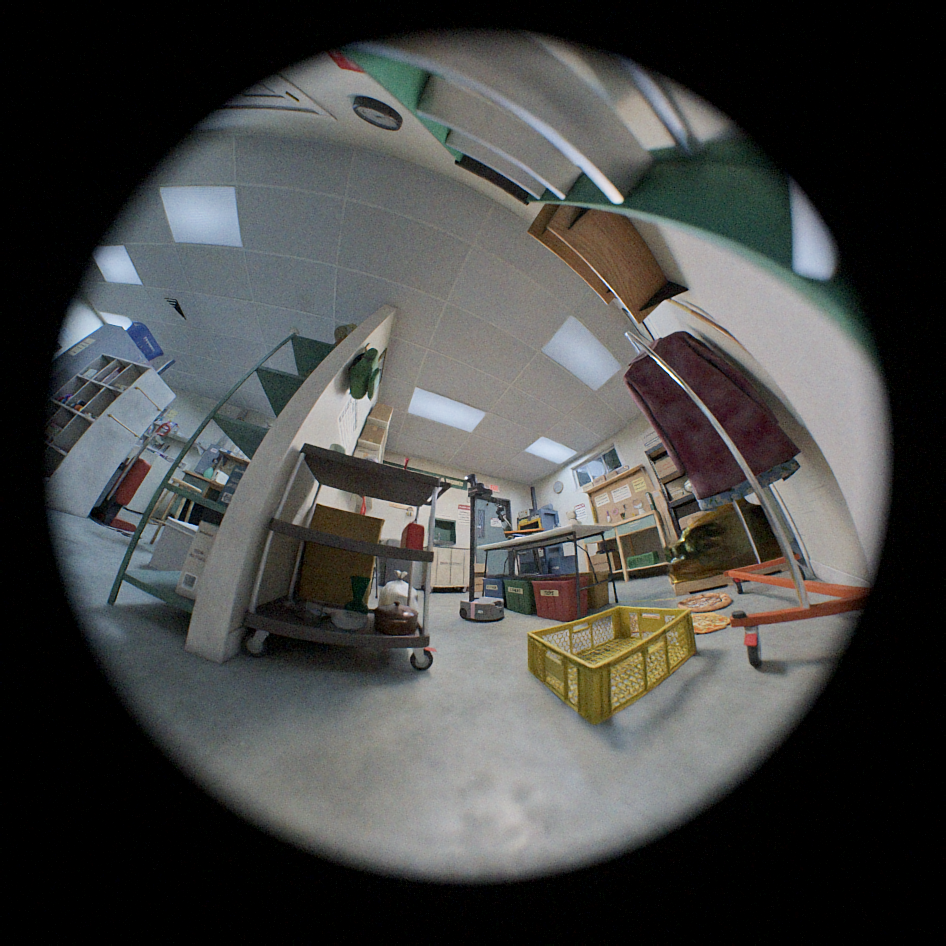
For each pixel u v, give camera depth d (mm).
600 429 3164
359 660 493
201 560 313
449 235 1062
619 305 1318
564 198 225
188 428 1774
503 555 4083
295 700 199
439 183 704
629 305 570
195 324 1054
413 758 142
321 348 1051
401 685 394
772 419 242
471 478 2003
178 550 425
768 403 279
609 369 2091
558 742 166
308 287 1256
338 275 1235
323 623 520
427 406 2865
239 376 1969
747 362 299
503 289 1468
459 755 159
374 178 612
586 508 3473
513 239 1070
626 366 2003
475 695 372
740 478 338
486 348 2050
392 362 2194
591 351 1923
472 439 3569
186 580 247
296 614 503
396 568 2672
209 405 2169
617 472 2931
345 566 916
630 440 2892
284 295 1246
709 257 166
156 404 568
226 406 2399
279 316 1421
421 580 2963
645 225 273
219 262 689
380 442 2136
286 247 871
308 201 622
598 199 144
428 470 4166
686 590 768
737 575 431
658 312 741
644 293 505
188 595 231
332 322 1643
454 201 826
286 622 379
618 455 3160
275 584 566
